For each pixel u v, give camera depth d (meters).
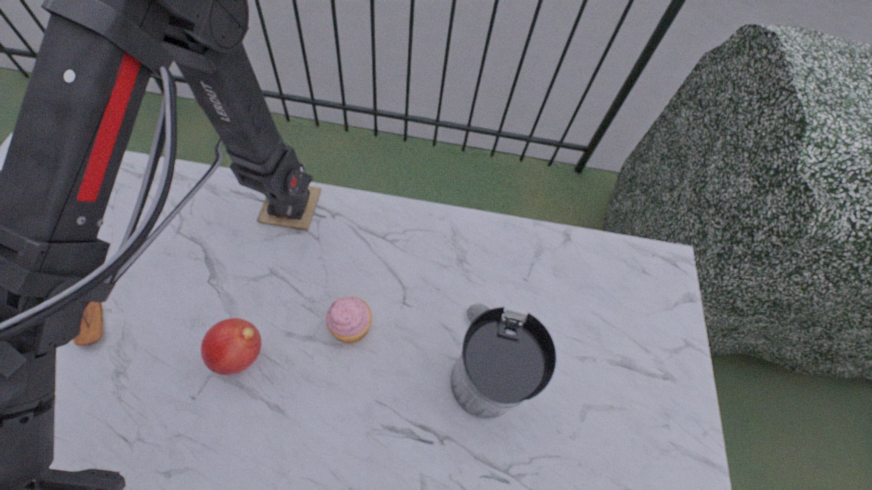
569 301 0.693
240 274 0.661
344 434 0.571
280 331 0.626
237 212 0.711
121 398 0.565
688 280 0.733
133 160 0.738
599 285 0.712
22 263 0.297
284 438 0.562
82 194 0.320
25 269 0.296
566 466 0.579
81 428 0.544
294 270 0.673
